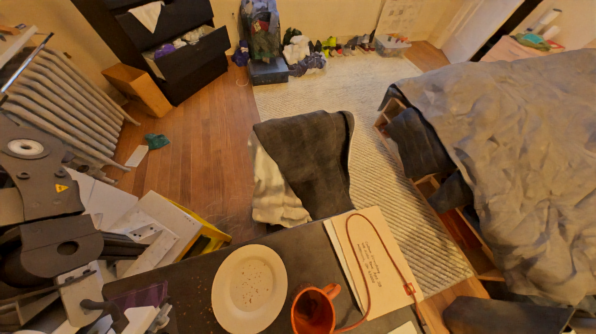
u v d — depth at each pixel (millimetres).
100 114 1158
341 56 2387
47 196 197
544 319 637
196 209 1174
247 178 1323
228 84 1899
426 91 1181
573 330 600
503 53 1849
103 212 879
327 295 305
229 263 387
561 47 1684
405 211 1275
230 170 1348
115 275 570
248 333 329
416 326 366
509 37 1807
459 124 1012
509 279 839
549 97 1074
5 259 181
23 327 168
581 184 764
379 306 363
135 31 1128
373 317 353
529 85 1168
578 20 1617
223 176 1316
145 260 607
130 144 1403
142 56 1243
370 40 2582
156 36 1239
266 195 753
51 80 927
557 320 610
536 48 1683
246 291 371
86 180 831
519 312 714
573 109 992
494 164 906
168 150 1400
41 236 185
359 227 446
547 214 798
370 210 473
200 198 1215
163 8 1204
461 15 2405
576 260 722
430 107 1136
